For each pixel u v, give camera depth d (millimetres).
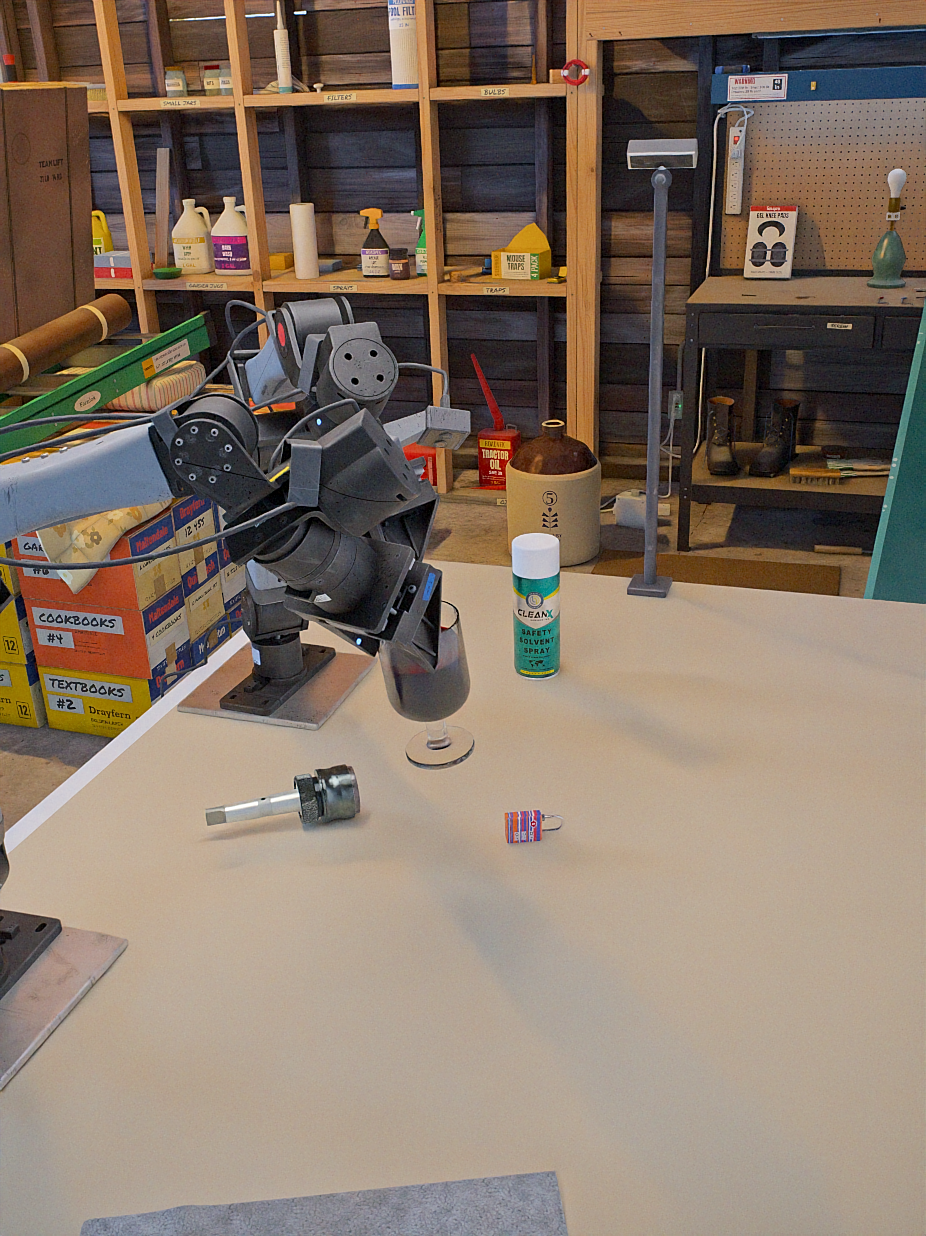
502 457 5018
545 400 5118
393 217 5108
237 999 1067
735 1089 952
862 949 1096
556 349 5115
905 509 2955
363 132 5003
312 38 4914
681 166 1608
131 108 4697
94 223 5140
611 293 4949
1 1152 922
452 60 4781
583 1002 1047
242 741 1485
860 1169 879
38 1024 1034
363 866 1240
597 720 1499
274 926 1157
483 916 1159
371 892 1200
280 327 1119
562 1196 868
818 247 4334
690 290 4752
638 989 1059
